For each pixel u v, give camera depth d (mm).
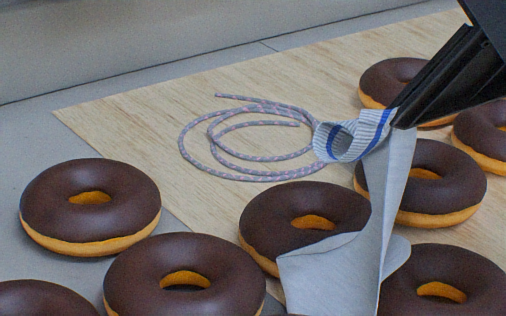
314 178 779
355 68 982
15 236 686
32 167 775
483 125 793
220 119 857
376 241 584
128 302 573
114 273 596
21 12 844
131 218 658
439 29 1096
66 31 882
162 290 577
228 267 603
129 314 570
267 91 922
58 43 882
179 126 849
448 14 1143
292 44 1034
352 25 1095
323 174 785
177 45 970
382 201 577
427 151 756
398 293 582
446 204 697
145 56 951
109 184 701
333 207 682
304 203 686
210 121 860
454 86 516
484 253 693
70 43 890
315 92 925
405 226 721
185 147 815
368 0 1117
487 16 422
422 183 702
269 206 664
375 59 1006
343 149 561
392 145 536
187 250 623
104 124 846
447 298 643
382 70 883
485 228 723
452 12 1150
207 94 910
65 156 794
